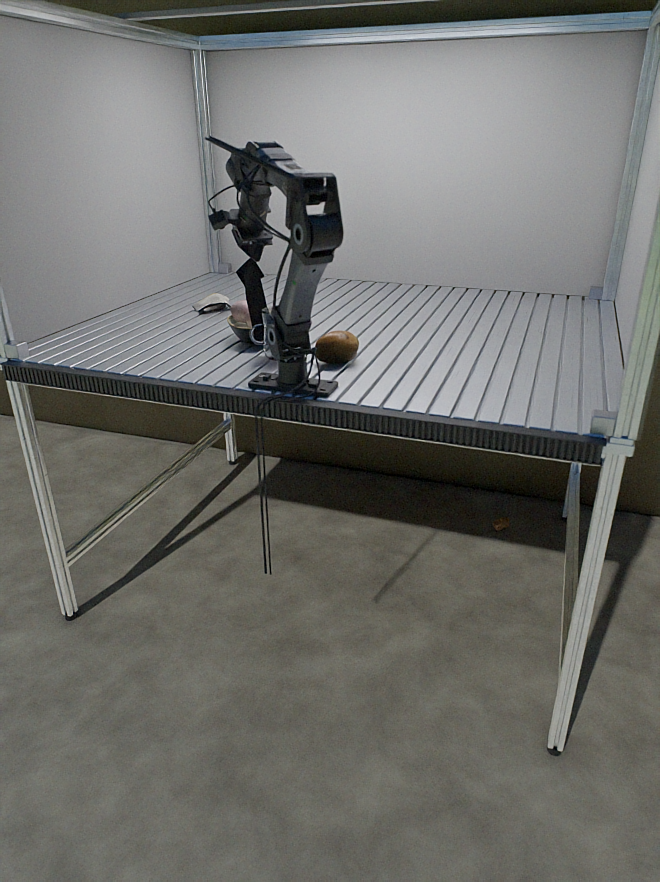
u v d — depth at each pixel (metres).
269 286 2.321
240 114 2.294
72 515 2.536
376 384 1.434
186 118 2.260
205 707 1.691
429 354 1.617
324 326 1.850
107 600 2.077
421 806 1.441
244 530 2.434
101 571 2.214
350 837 1.379
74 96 1.756
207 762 1.544
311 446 2.868
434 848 1.357
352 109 2.162
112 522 2.110
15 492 2.699
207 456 2.984
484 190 2.128
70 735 1.616
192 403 1.437
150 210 2.141
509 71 1.967
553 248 2.130
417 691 1.735
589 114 1.944
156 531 2.431
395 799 1.456
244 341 1.698
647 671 1.793
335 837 1.379
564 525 2.451
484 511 2.543
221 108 2.308
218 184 2.429
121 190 1.991
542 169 2.046
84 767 1.534
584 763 1.536
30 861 1.338
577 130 1.971
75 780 1.504
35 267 1.711
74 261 1.844
